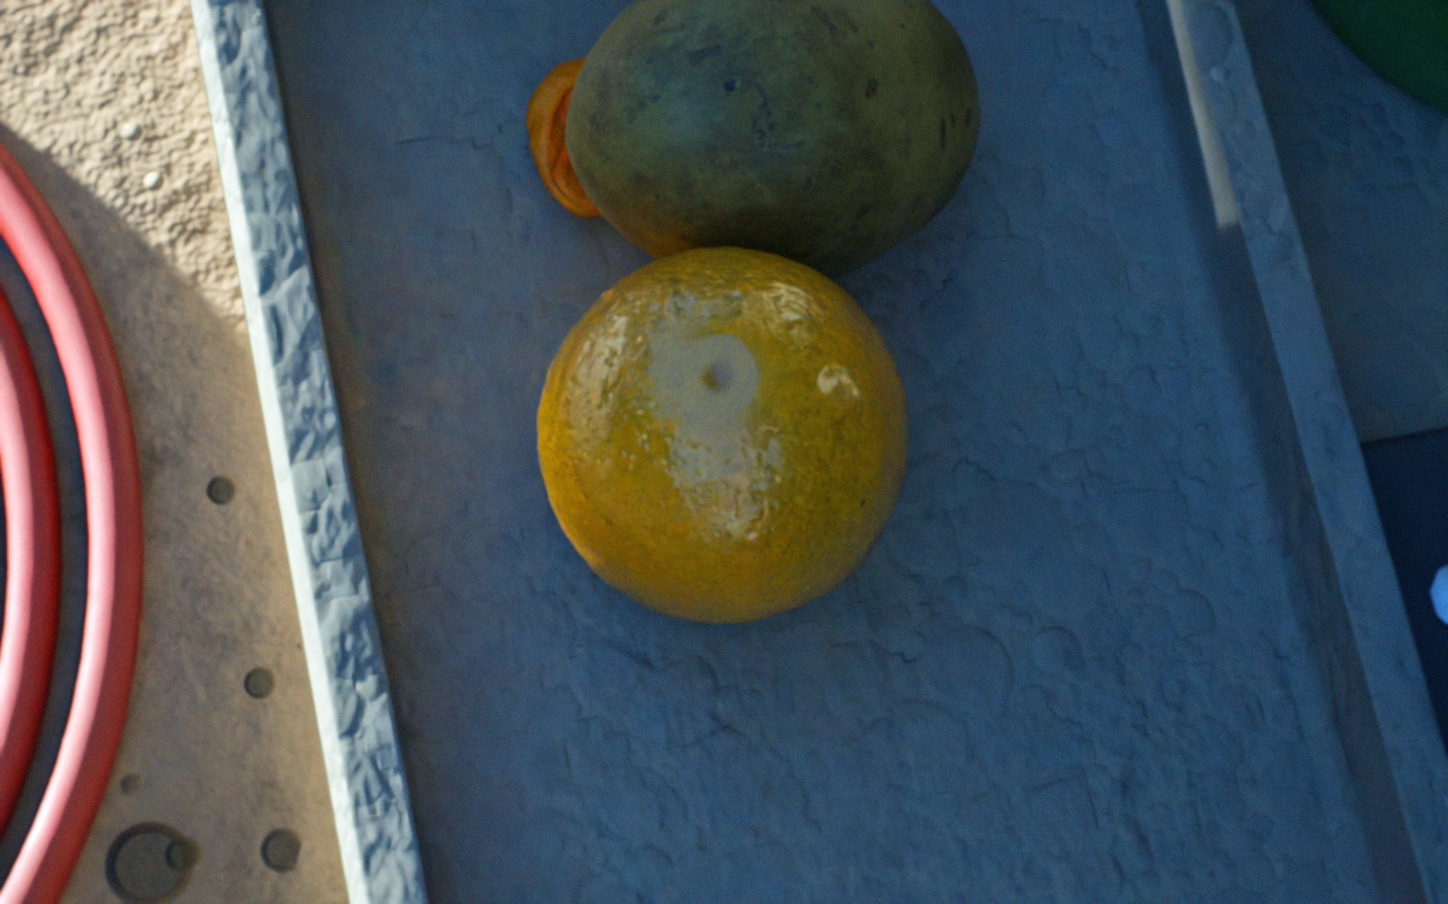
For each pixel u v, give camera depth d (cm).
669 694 73.9
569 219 77.3
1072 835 73.2
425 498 75.0
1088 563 75.2
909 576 74.9
